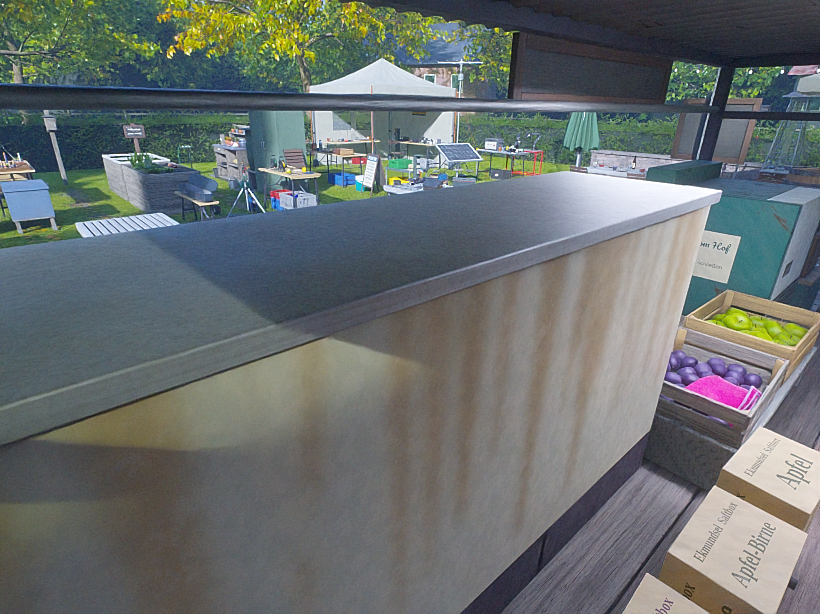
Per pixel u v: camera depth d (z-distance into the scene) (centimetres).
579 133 904.0
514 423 63.0
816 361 166.1
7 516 25.7
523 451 67.6
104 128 1300.2
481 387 54.5
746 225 154.9
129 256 45.6
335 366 38.4
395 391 44.4
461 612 70.7
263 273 41.7
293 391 36.3
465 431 55.2
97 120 1257.7
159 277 40.3
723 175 199.6
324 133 1442.6
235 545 37.1
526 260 50.8
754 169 885.1
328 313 35.0
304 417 37.9
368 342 40.1
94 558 29.8
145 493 30.7
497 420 59.6
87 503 28.4
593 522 100.1
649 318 86.3
